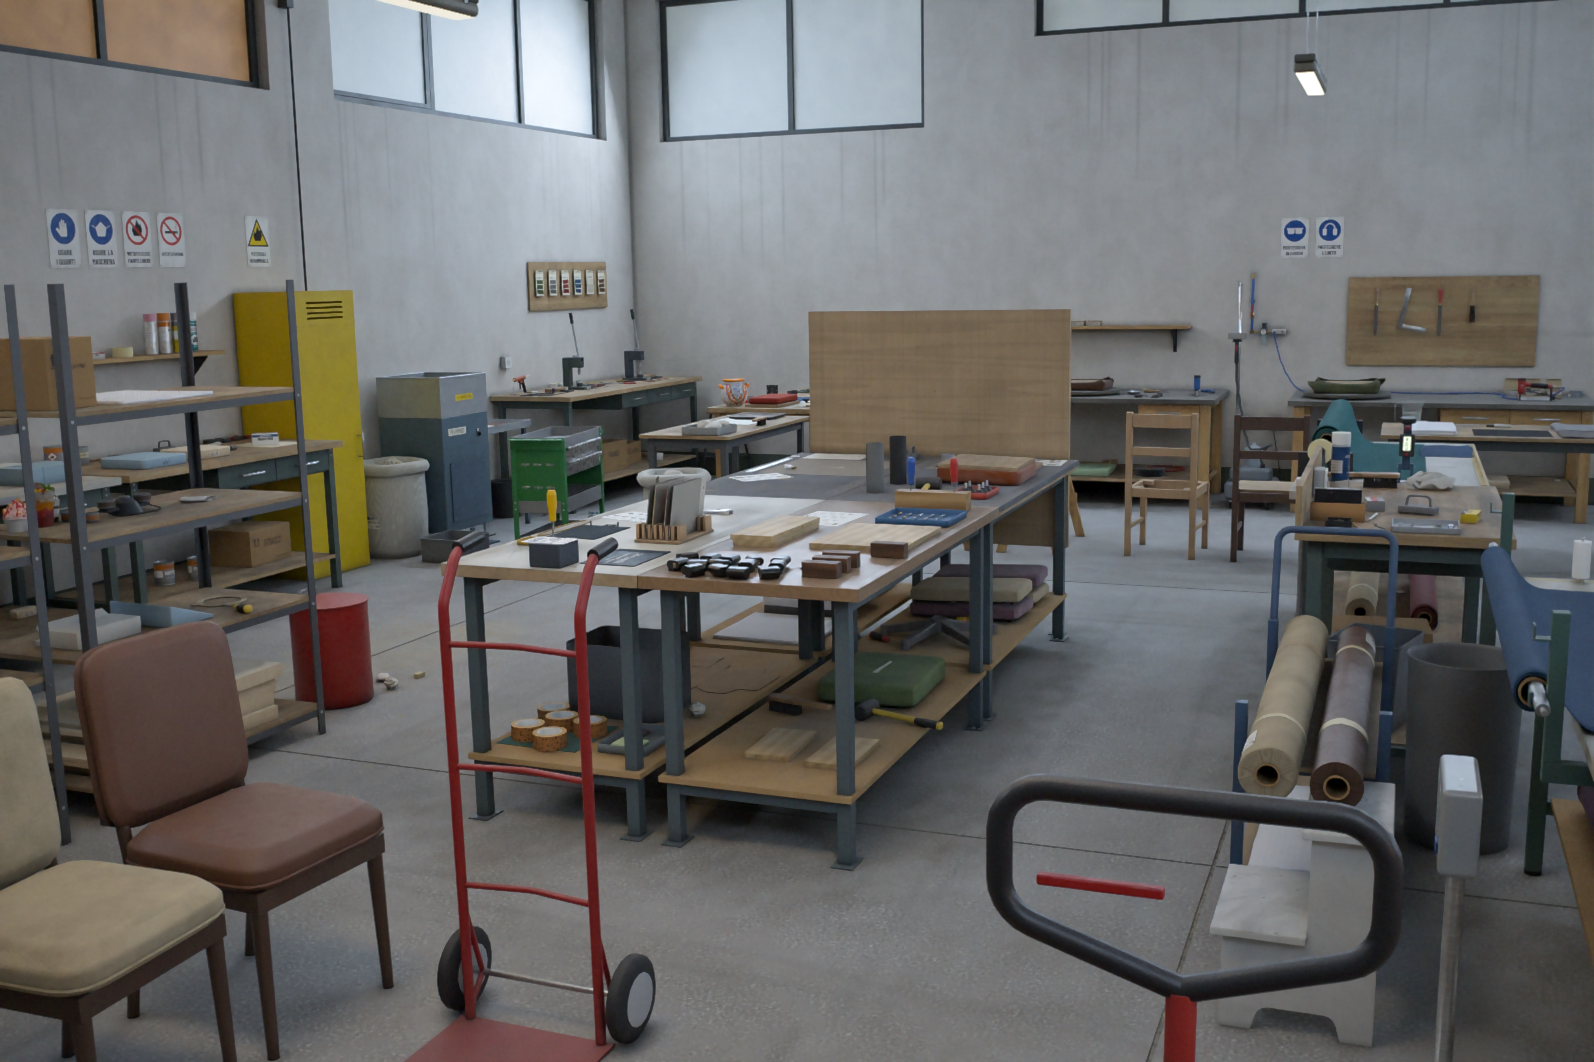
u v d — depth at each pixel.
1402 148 10.957
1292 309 11.427
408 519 9.622
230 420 8.895
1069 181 11.895
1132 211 11.752
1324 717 3.777
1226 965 3.450
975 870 4.422
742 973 3.793
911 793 5.092
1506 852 4.458
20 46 7.527
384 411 9.987
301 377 8.792
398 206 10.283
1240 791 3.813
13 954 2.869
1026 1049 3.389
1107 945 1.547
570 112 12.528
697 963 3.853
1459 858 2.534
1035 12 11.821
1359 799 3.340
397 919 4.151
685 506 5.128
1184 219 11.615
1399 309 11.127
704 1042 3.450
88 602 4.790
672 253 13.277
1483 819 4.421
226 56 8.861
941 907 4.167
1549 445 8.286
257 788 3.745
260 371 8.863
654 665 5.161
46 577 7.580
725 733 5.064
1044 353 7.074
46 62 7.552
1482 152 10.764
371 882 3.688
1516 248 10.783
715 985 3.731
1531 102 10.593
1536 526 10.023
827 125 12.671
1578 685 3.115
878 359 7.384
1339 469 5.532
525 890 3.461
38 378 4.771
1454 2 10.742
